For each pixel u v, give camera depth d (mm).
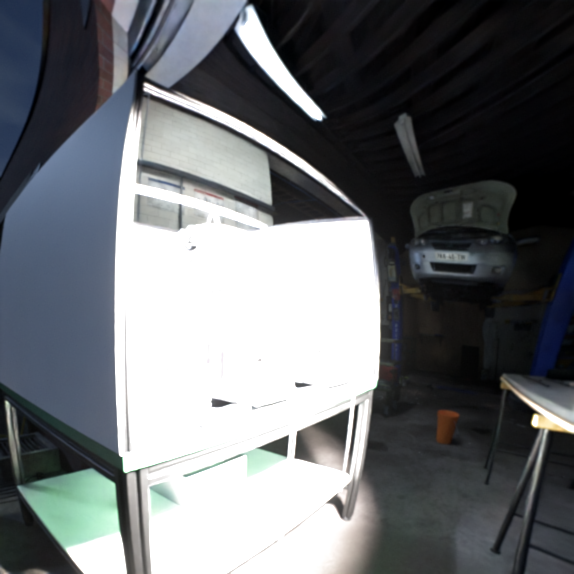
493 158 3625
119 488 656
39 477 2050
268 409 904
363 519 1574
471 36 2383
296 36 2317
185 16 1519
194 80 2293
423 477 1943
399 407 3984
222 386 1280
